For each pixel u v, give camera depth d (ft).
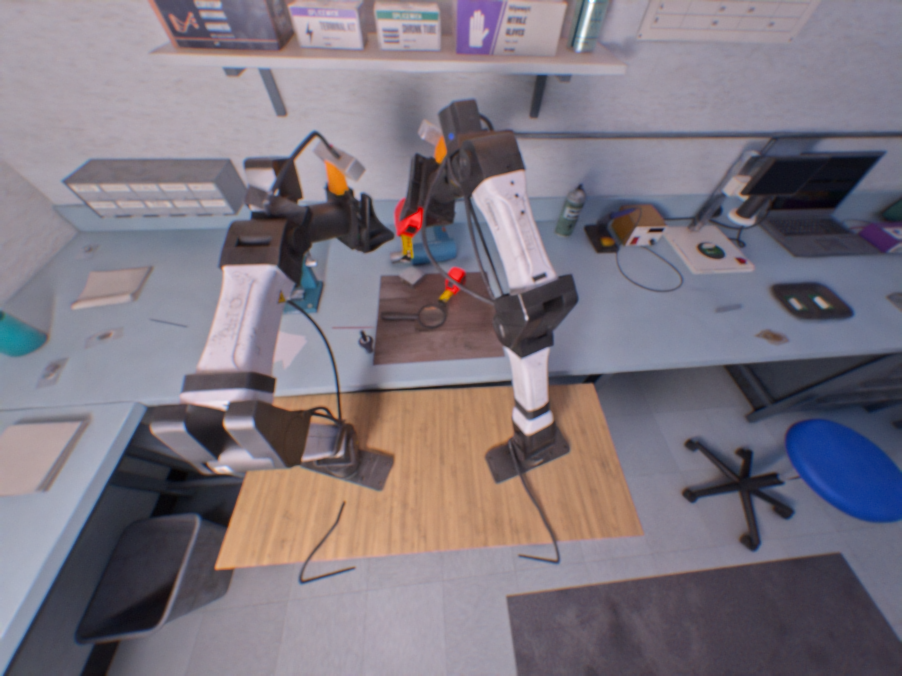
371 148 3.063
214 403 0.953
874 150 3.619
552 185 3.579
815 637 3.837
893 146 3.602
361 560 4.113
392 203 3.494
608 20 2.458
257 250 1.153
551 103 2.892
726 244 3.623
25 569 1.721
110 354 2.530
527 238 1.340
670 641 3.759
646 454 5.082
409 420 2.440
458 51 2.100
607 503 2.147
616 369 2.695
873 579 4.219
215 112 2.703
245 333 1.033
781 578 4.170
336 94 2.679
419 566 4.099
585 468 2.278
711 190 3.846
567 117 3.004
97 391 2.340
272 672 3.492
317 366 2.538
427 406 2.515
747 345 2.841
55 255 3.194
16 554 1.758
